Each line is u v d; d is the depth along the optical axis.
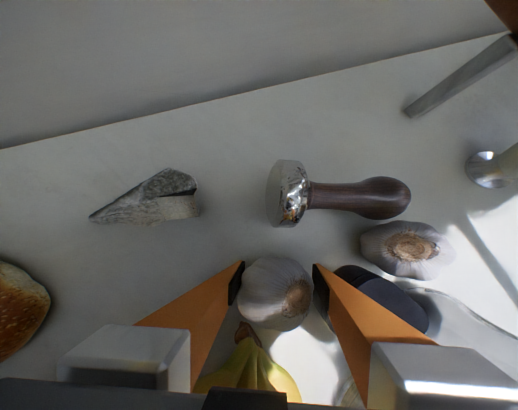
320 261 0.132
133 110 0.152
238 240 0.130
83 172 0.130
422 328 0.092
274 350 0.120
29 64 0.099
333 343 0.124
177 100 0.156
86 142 0.134
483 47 0.180
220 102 0.148
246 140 0.144
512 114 0.169
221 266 0.126
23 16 0.081
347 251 0.135
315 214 0.138
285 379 0.105
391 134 0.155
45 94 0.116
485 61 0.104
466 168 0.153
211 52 0.125
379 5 0.130
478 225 0.147
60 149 0.131
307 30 0.131
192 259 0.126
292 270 0.097
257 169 0.140
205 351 0.058
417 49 0.194
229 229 0.131
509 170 0.130
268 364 0.108
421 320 0.093
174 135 0.140
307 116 0.152
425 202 0.147
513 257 0.145
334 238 0.136
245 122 0.146
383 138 0.154
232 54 0.131
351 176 0.146
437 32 0.178
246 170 0.140
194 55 0.123
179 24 0.103
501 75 0.176
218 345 0.118
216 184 0.136
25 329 0.098
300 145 0.147
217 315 0.069
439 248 0.093
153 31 0.102
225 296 0.079
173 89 0.144
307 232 0.135
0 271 0.103
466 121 0.163
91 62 0.107
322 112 0.153
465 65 0.112
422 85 0.166
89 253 0.121
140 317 0.117
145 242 0.125
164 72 0.128
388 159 0.151
